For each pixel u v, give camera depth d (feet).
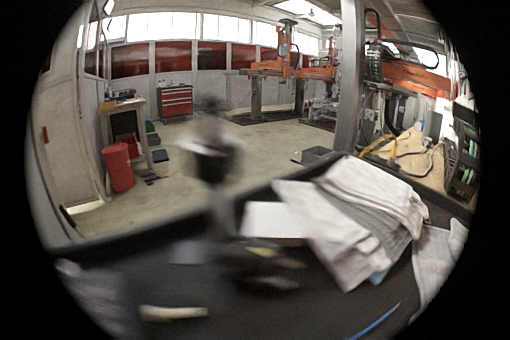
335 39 8.170
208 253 0.599
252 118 15.519
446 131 4.309
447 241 0.478
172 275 0.497
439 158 1.846
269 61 16.801
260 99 15.127
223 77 18.268
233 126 14.013
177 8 23.127
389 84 6.959
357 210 0.635
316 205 0.679
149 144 9.984
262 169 7.801
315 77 17.840
